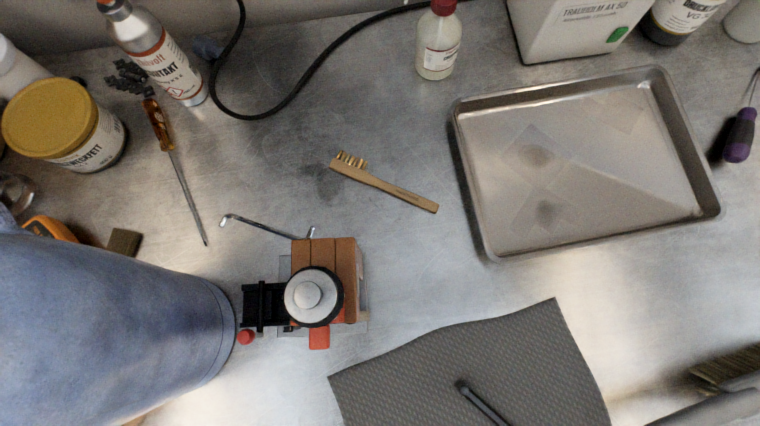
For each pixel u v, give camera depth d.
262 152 0.532
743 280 0.484
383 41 0.577
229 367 0.461
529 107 0.545
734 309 0.475
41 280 0.227
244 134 0.539
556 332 0.468
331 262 0.375
